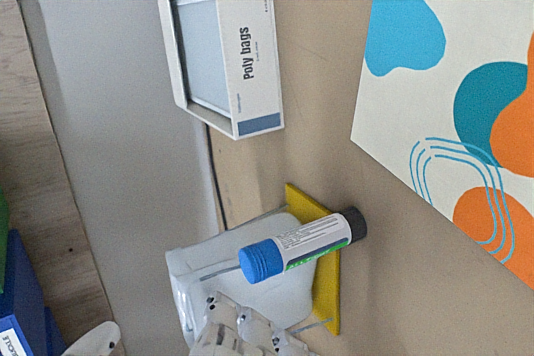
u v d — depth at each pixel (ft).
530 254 0.593
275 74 1.158
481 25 0.569
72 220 1.799
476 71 0.598
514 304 0.650
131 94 1.801
